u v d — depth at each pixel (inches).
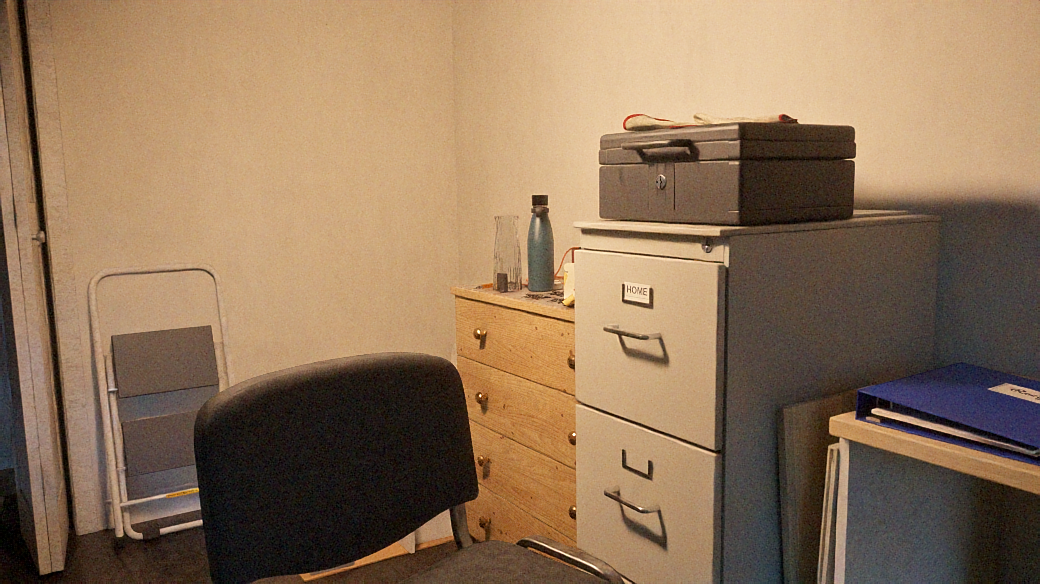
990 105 57.93
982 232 59.19
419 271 124.38
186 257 106.03
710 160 52.26
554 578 49.58
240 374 111.40
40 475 89.65
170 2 101.80
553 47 101.59
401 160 120.84
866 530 49.78
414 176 122.25
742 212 49.99
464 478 56.51
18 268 86.45
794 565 53.38
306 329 115.75
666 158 54.85
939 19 60.46
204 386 104.29
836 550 49.36
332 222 116.14
